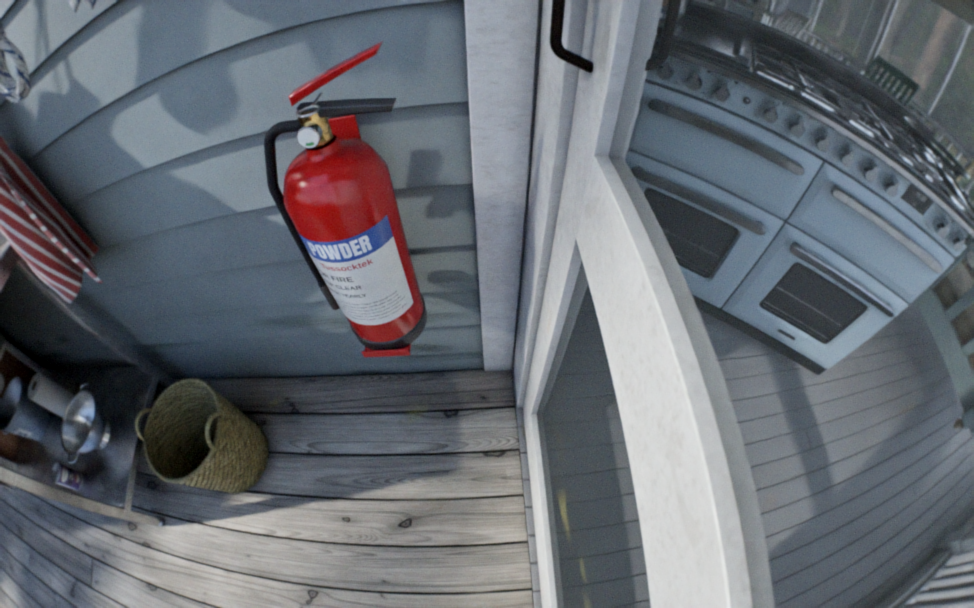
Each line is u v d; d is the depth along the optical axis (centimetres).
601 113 27.3
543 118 43.4
